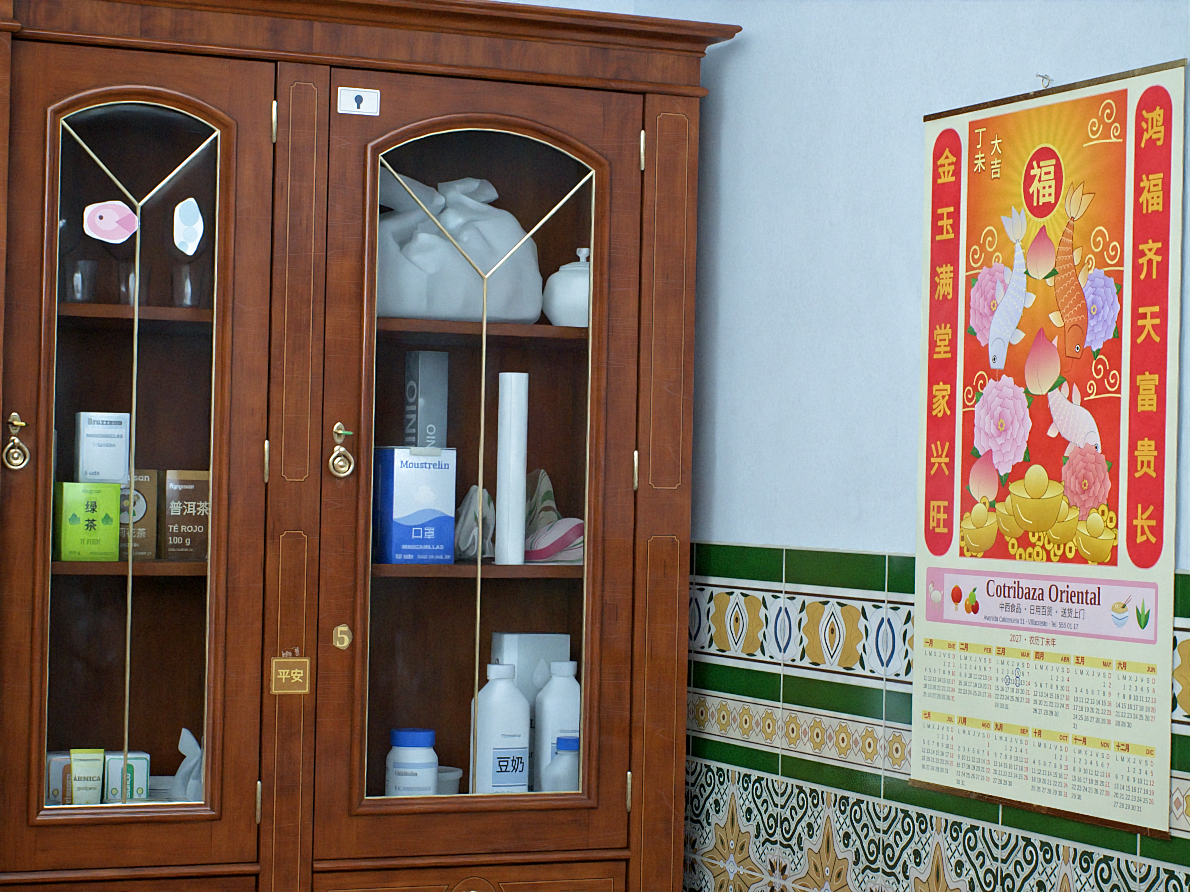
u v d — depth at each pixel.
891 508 3.589
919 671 3.488
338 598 3.730
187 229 3.648
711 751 4.028
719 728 4.006
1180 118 3.016
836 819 3.683
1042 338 3.253
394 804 3.760
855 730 3.643
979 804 3.360
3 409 3.543
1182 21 3.038
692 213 3.949
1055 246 3.233
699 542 4.081
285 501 3.695
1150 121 3.067
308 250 3.710
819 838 3.725
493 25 3.814
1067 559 3.193
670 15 4.239
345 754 3.734
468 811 3.799
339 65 3.726
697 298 4.128
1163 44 3.069
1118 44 3.148
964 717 3.387
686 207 3.945
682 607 3.940
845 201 3.721
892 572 3.565
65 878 3.565
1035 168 3.277
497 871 3.825
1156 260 3.050
